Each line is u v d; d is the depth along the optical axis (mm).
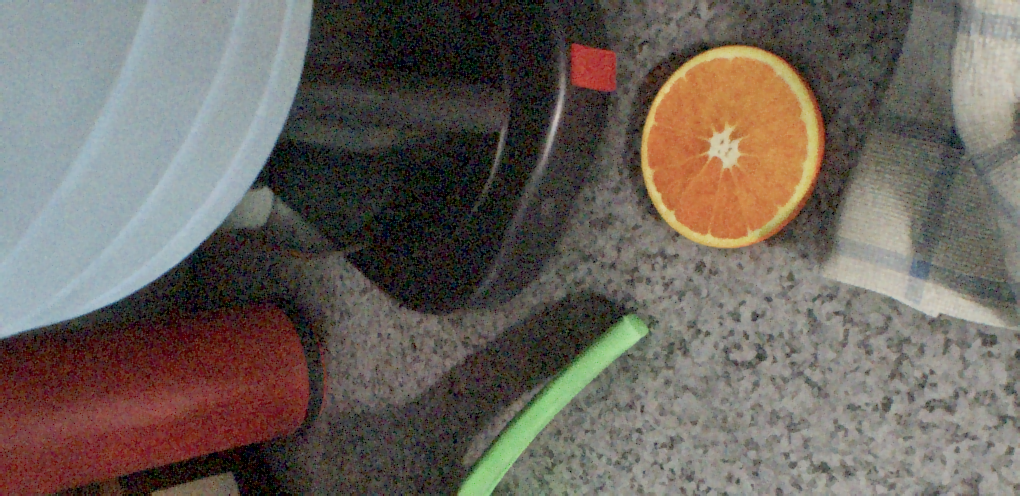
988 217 230
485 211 324
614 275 337
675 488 345
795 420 299
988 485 255
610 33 305
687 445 335
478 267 335
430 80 227
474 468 380
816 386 289
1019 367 239
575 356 364
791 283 285
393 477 484
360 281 458
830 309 278
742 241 287
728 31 273
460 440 433
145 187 53
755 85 267
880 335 268
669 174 300
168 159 54
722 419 321
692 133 288
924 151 233
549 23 278
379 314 453
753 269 294
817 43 253
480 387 411
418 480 468
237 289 561
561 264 355
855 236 250
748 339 303
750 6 264
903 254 244
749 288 297
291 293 512
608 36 300
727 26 272
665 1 286
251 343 465
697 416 328
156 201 58
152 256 71
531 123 296
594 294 347
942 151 231
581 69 286
